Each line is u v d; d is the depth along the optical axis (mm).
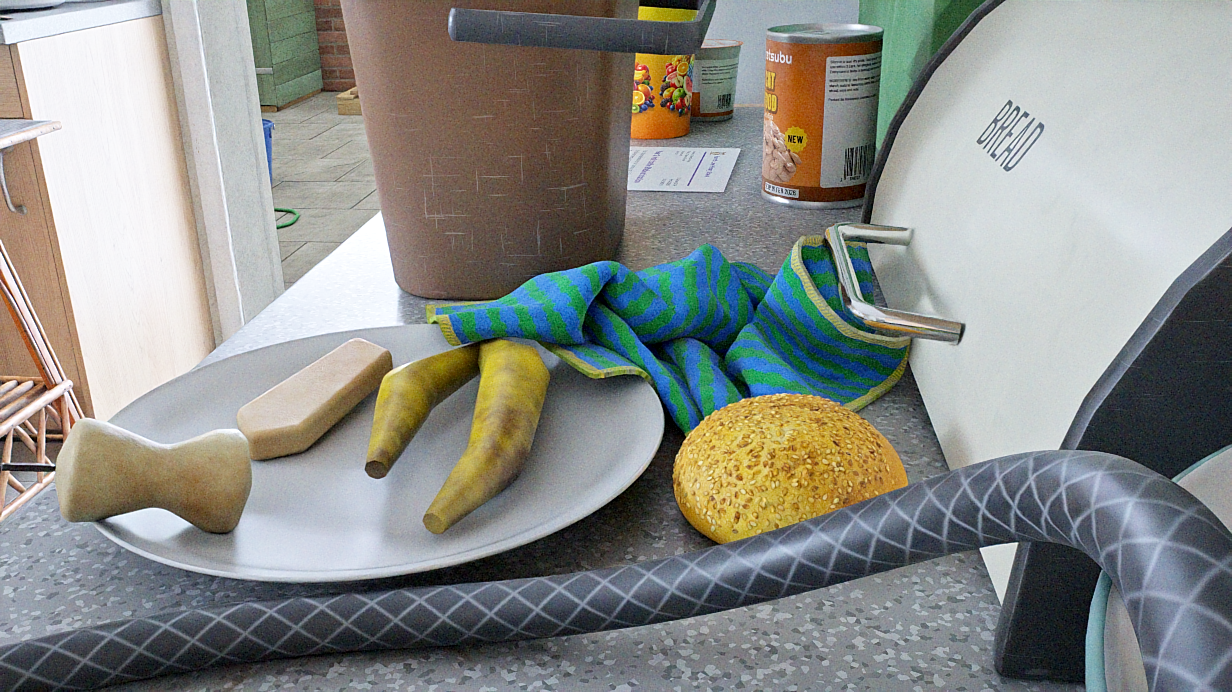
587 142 546
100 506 329
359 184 4823
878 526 241
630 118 660
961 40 574
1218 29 345
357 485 385
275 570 317
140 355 2643
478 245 564
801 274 453
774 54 720
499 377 396
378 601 303
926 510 227
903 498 236
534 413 390
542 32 494
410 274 580
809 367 474
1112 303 286
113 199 2514
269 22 6410
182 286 2832
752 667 299
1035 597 281
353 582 313
